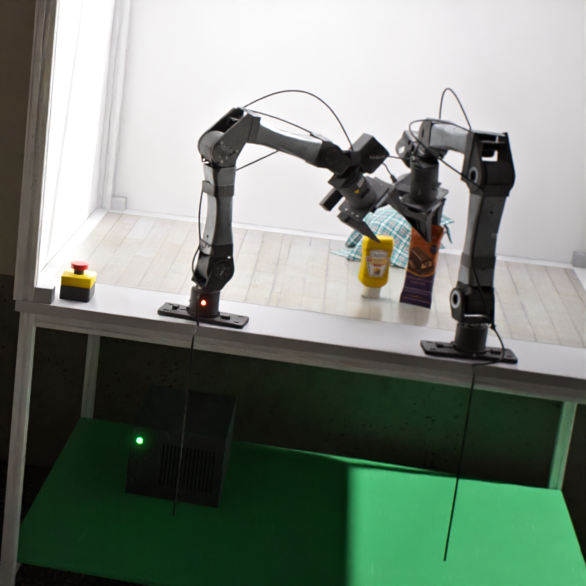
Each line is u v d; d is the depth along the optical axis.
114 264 3.534
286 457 4.087
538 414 4.083
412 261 3.349
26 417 3.254
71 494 3.733
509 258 3.904
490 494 3.937
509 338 3.171
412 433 4.179
